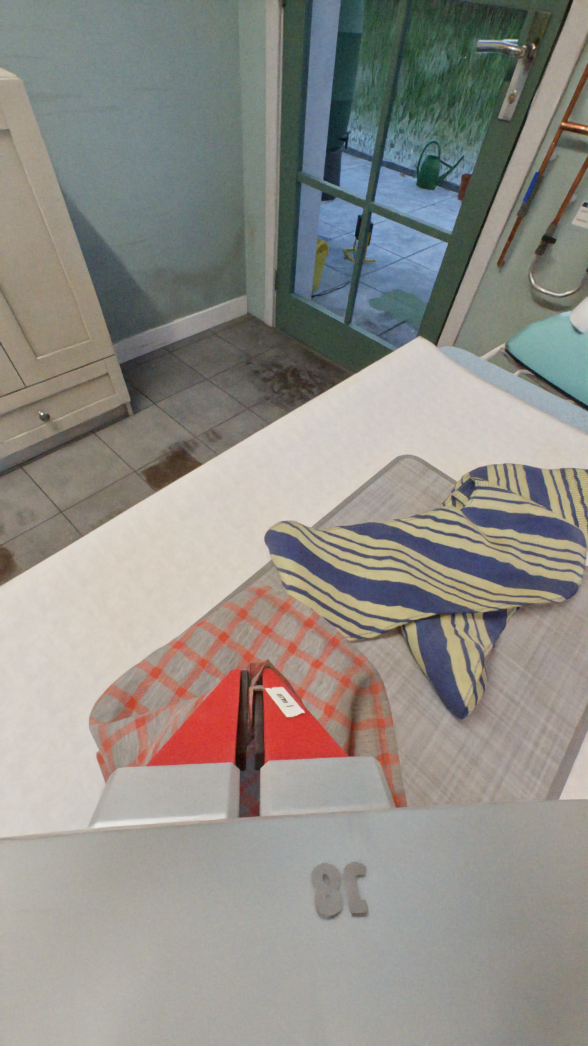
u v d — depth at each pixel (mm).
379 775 64
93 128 1323
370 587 258
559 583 269
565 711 227
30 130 955
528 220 1182
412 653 233
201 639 219
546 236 1125
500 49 1007
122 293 1682
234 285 2066
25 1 1086
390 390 390
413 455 341
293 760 66
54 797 188
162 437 1597
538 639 251
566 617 262
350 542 279
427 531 286
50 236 1095
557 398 420
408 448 351
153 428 1622
